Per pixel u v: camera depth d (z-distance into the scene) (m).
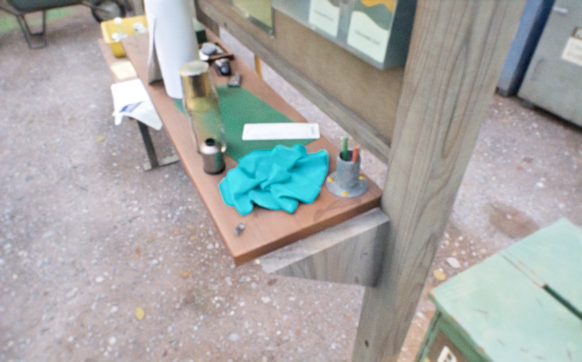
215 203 0.791
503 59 0.557
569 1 2.325
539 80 2.636
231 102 1.107
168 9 0.977
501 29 0.517
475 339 0.393
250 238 0.717
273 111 1.062
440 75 0.553
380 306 0.956
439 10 0.519
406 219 0.741
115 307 1.657
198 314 1.627
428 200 0.692
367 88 0.782
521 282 0.443
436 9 0.523
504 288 0.437
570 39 2.386
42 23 4.260
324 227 0.765
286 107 1.080
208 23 1.676
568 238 0.490
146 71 1.288
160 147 2.566
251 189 0.813
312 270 0.764
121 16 4.356
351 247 0.783
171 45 1.034
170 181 2.299
